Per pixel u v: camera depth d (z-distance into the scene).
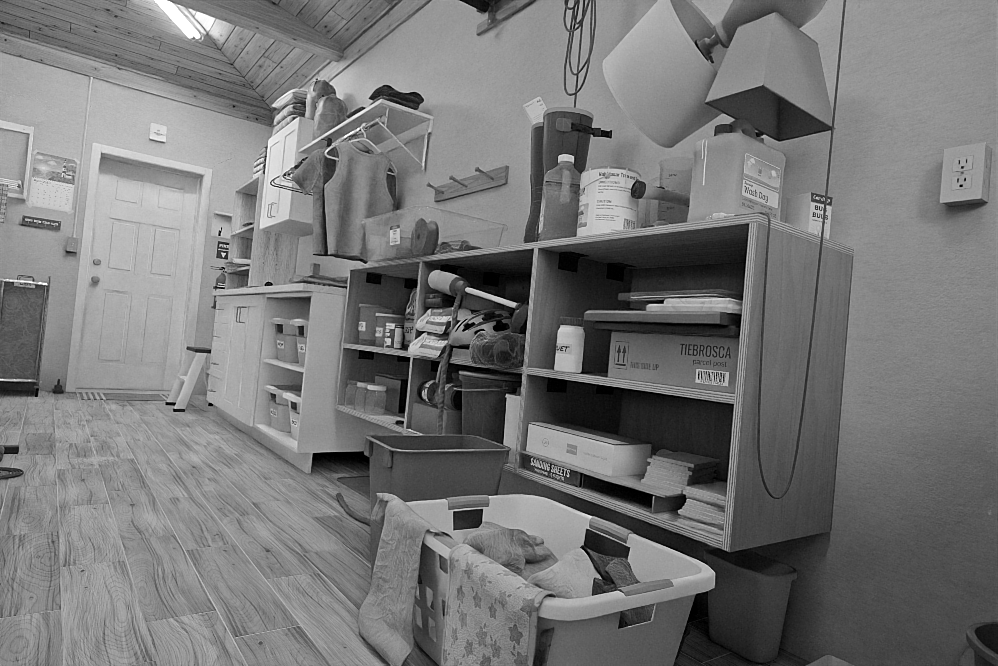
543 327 1.840
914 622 1.332
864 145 1.503
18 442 3.052
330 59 4.510
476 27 3.027
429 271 2.405
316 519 2.260
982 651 0.979
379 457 1.656
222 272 5.621
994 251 1.276
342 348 2.946
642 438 1.965
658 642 1.149
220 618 1.441
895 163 1.443
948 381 1.321
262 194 4.780
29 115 4.825
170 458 3.016
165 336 5.608
